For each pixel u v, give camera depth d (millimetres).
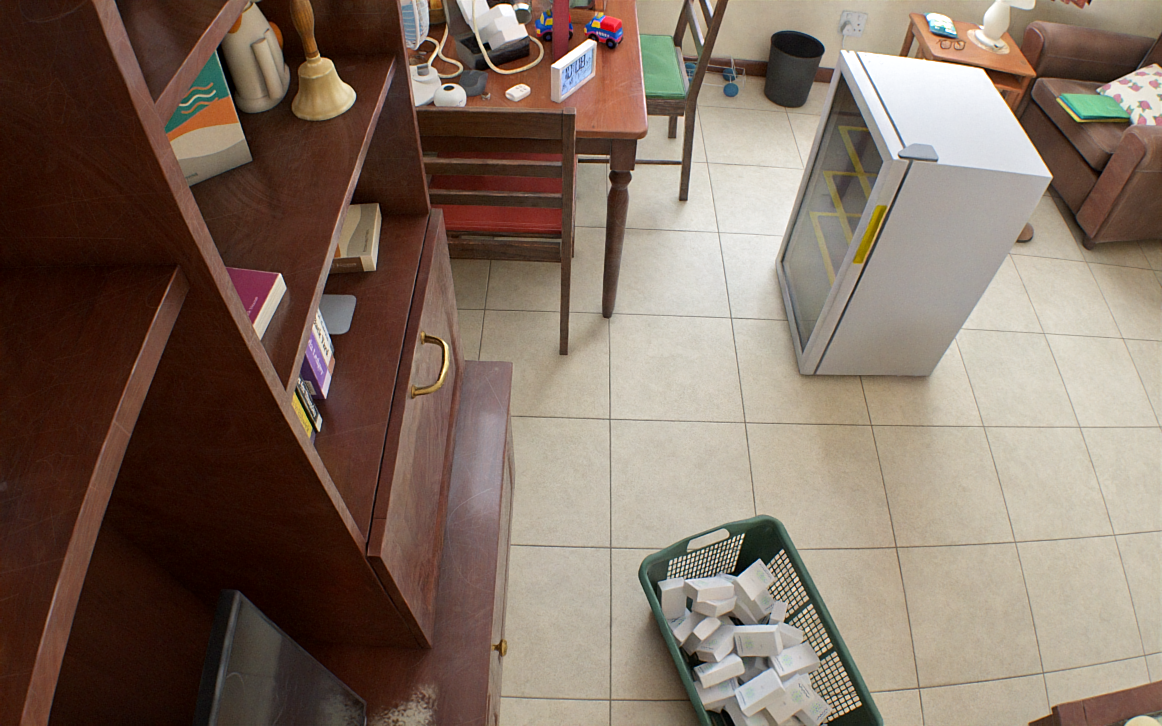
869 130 1673
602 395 2195
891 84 1737
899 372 2221
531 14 2005
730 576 1823
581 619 1801
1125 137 2245
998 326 2386
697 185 2760
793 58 2879
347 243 1108
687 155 2529
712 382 2228
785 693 1520
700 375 2243
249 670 659
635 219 2640
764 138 2952
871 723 1440
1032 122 2800
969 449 2094
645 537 1934
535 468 2050
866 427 2139
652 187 2746
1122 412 2175
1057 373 2269
